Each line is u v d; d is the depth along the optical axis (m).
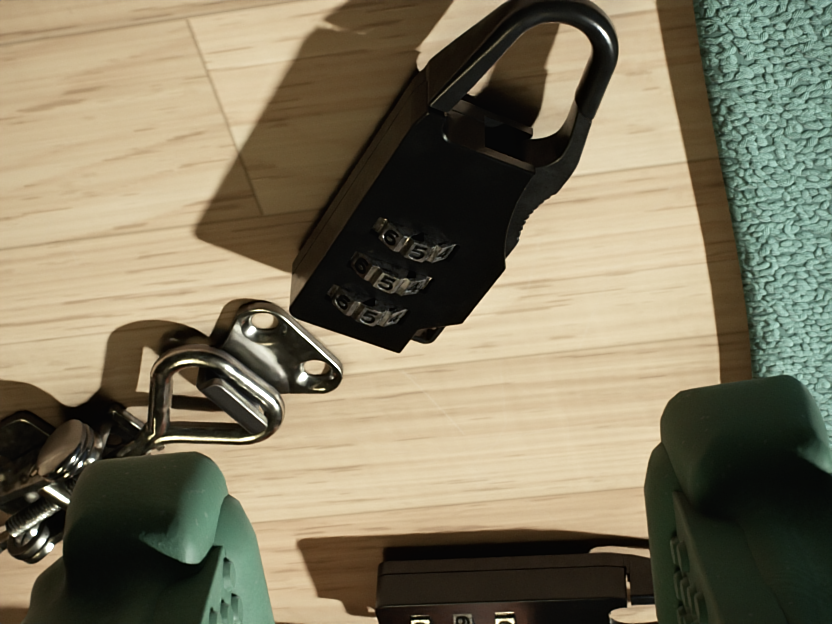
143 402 0.329
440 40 0.263
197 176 0.286
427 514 0.351
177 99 0.274
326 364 0.318
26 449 0.338
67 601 0.170
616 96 0.269
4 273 0.305
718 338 0.308
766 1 0.248
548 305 0.304
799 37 0.252
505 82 0.268
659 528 0.174
